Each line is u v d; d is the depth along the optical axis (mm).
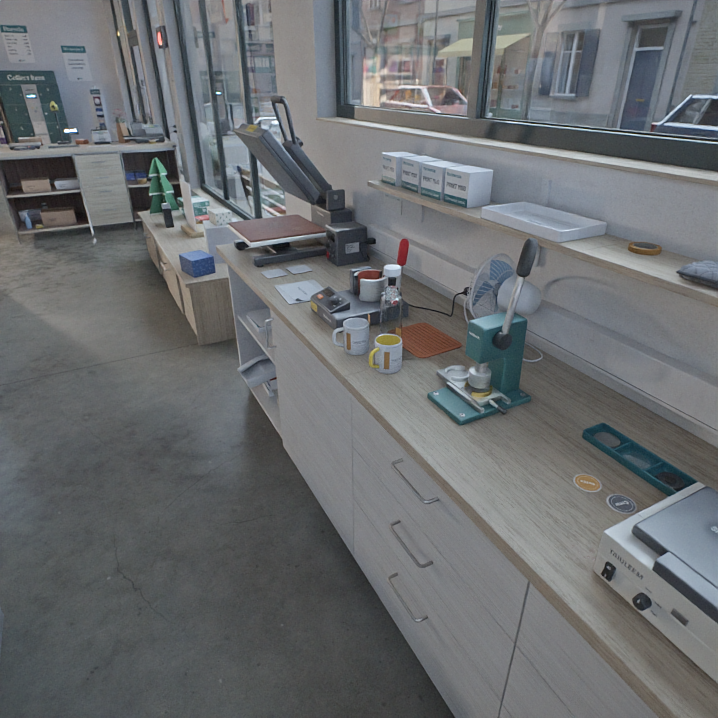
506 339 1278
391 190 1889
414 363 1599
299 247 2677
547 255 1569
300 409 2085
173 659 1683
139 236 6104
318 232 2441
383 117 2390
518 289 1229
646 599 816
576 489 1112
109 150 5858
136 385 3170
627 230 1317
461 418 1311
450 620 1321
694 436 1274
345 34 2585
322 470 2009
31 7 9372
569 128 1528
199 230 4399
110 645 1724
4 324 3951
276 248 2508
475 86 1826
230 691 1595
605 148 1439
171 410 2933
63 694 1588
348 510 1841
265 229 2472
